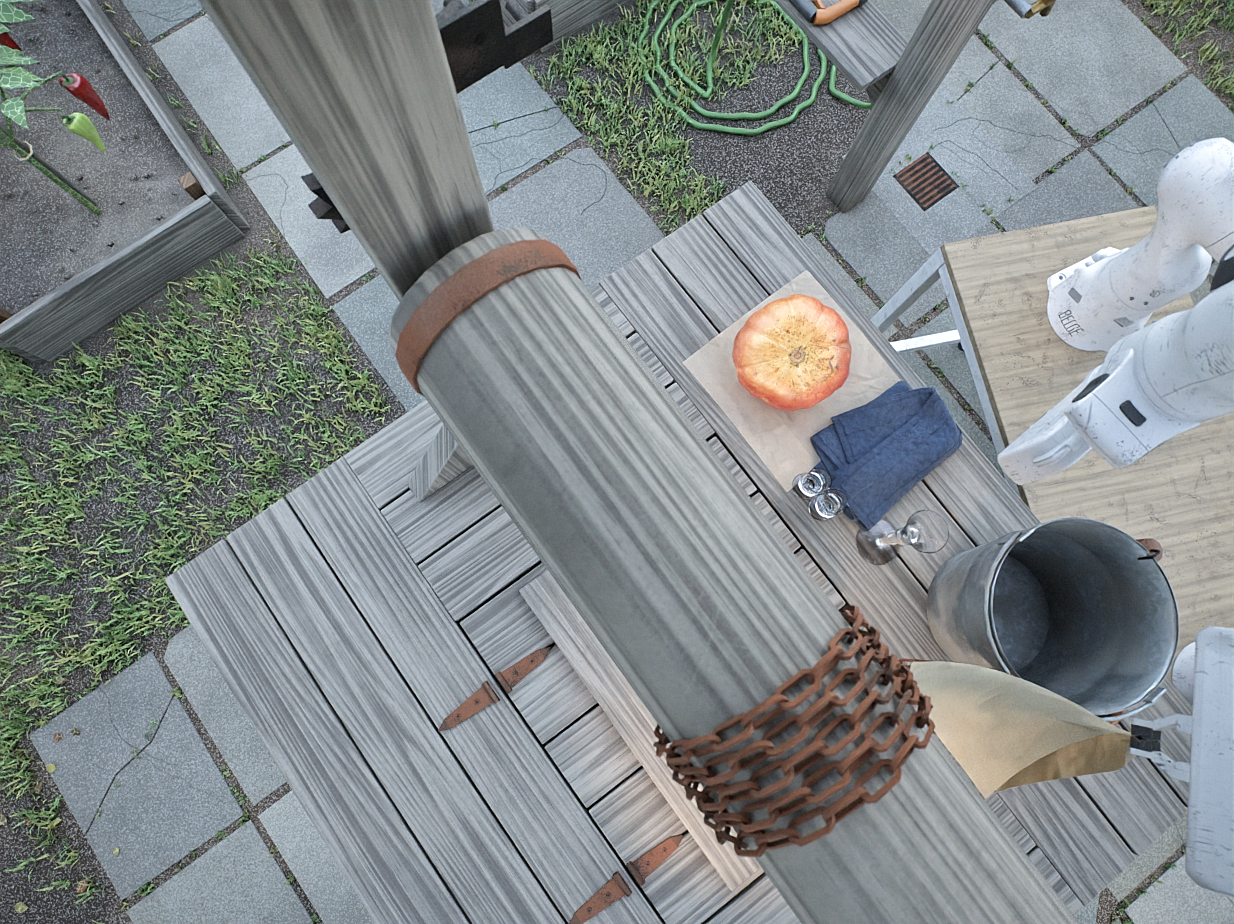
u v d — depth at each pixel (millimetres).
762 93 2168
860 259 2059
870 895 393
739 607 417
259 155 2105
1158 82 2195
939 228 2080
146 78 2083
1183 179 928
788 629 419
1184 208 943
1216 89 2196
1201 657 543
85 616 1838
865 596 1087
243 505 1896
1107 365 559
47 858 1722
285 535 1095
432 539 1097
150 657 1817
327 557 1089
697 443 465
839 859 397
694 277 1187
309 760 1031
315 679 1054
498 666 1061
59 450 1924
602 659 1047
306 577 1083
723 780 408
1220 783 513
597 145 2125
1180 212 951
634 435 439
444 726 1040
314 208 543
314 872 1722
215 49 2176
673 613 419
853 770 396
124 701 1795
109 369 1971
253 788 1759
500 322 449
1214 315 465
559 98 2156
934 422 1105
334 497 1107
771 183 2107
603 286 1182
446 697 1051
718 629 415
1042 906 405
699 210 2072
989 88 2181
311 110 330
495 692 1053
